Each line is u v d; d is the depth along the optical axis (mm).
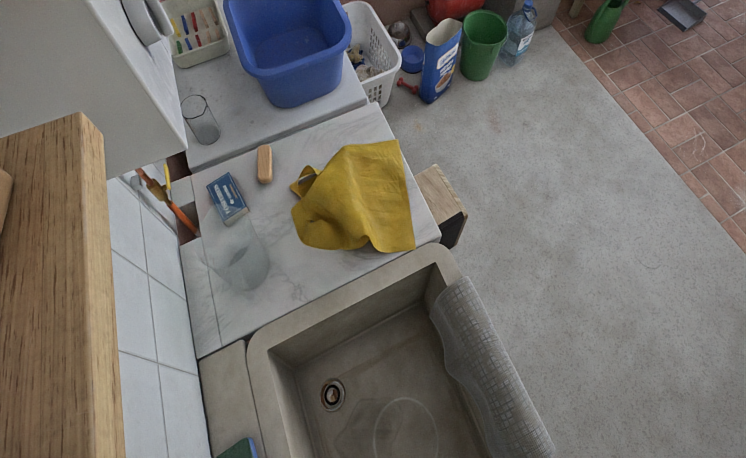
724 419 1479
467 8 2232
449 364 849
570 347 1591
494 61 2179
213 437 675
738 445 1440
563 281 1717
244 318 767
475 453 891
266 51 1113
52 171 210
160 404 561
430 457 887
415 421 919
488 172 1971
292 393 861
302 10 1127
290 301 784
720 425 1469
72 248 190
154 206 779
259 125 997
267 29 1119
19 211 199
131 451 463
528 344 1595
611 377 1542
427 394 946
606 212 1875
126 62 288
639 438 1447
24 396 161
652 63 2335
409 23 2473
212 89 1051
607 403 1499
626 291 1700
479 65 2138
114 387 177
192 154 955
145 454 488
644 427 1464
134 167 363
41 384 163
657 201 1905
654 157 2024
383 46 2084
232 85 1058
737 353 1588
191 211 909
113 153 341
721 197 1920
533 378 1537
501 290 1696
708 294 1698
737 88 2250
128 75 295
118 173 360
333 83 1025
